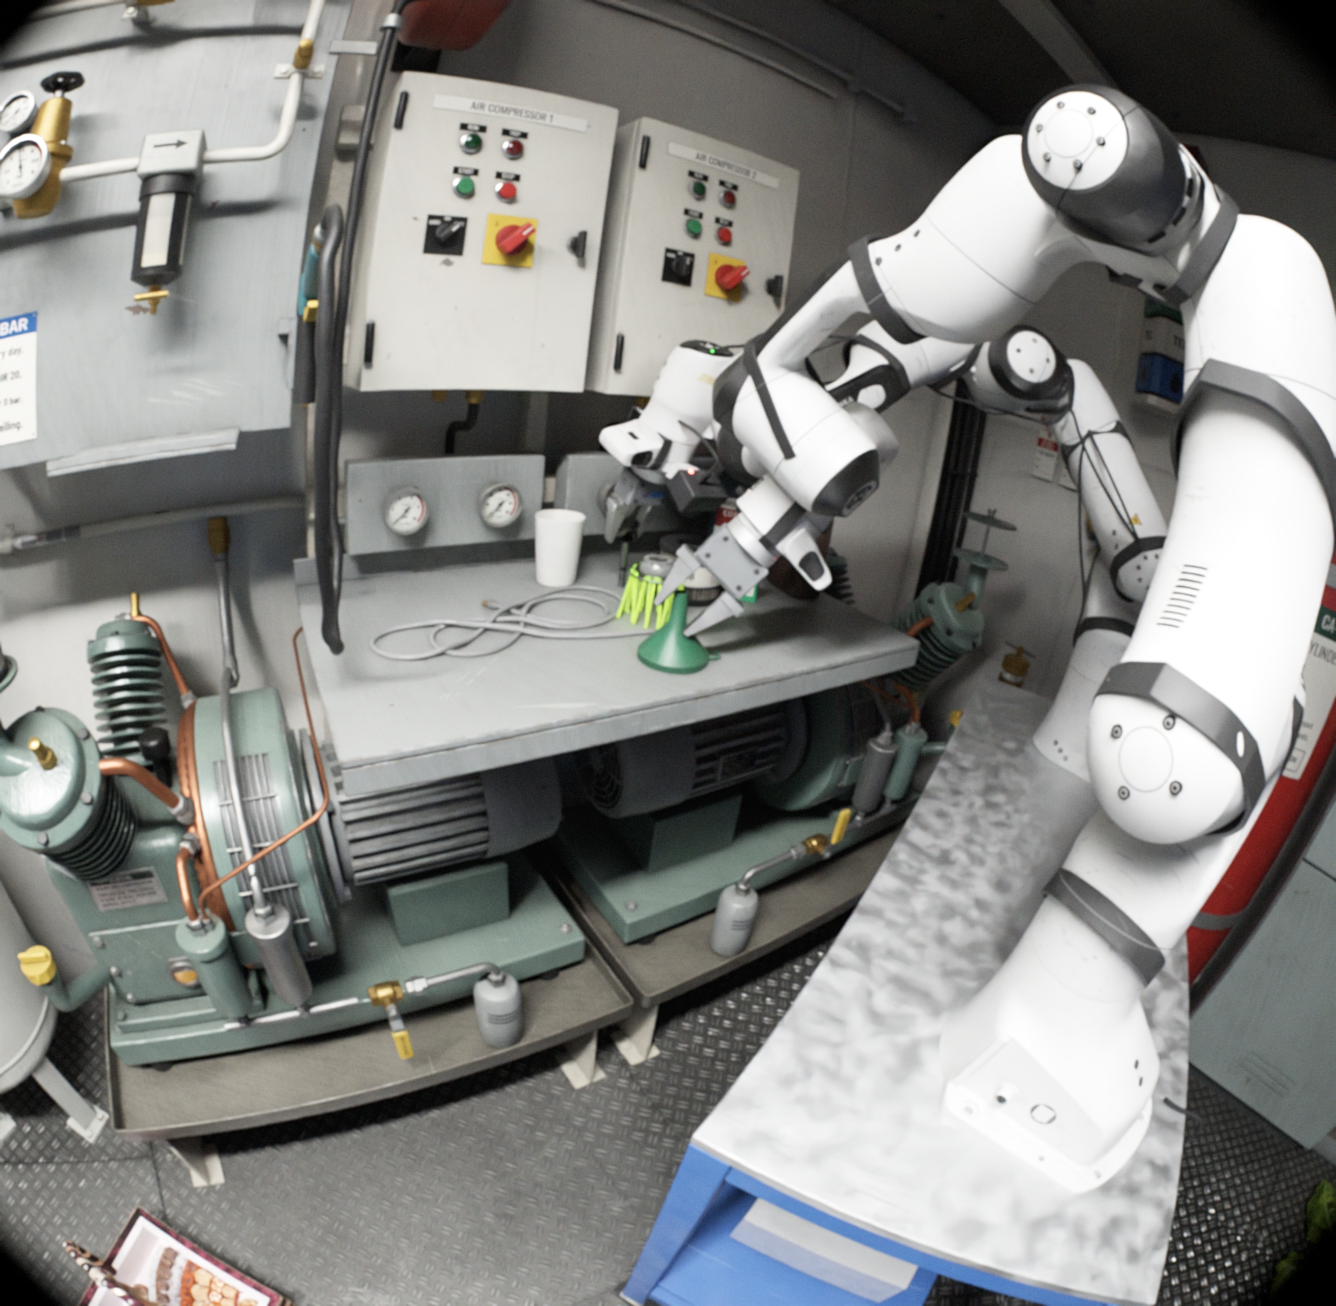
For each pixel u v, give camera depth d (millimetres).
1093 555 1580
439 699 654
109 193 418
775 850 1323
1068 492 1615
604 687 721
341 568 686
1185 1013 445
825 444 573
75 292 448
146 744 676
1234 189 913
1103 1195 290
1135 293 1283
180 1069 699
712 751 1138
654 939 1191
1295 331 191
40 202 325
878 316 462
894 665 945
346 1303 583
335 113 711
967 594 1279
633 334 866
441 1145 934
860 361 780
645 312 860
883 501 1762
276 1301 502
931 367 793
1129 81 865
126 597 844
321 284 380
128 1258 447
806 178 1213
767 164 845
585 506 1053
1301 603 217
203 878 639
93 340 488
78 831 474
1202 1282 497
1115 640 814
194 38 372
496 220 693
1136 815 254
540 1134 999
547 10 778
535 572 1040
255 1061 769
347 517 852
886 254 434
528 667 742
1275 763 239
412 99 560
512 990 886
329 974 878
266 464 915
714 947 1166
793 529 687
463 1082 1077
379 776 561
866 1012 489
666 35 904
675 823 1201
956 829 739
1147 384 1199
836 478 576
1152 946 302
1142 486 738
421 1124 966
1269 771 232
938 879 654
